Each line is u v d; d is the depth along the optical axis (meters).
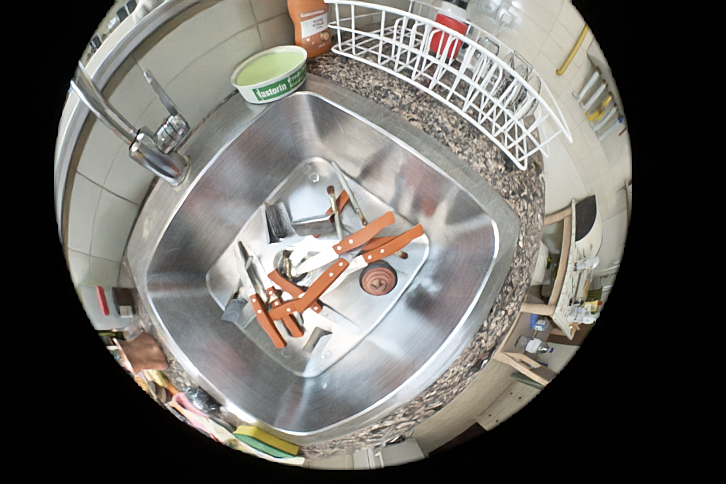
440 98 0.196
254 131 0.221
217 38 0.146
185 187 0.167
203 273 0.253
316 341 0.225
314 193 0.346
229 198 0.245
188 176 0.173
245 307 0.246
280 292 0.250
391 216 0.264
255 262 0.285
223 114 0.216
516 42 0.247
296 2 0.158
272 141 0.264
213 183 0.202
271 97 0.209
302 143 0.328
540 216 0.146
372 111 0.208
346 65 0.259
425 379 0.077
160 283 0.134
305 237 0.311
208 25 0.116
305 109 0.256
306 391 0.132
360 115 0.205
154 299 0.100
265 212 0.328
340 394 0.105
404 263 0.290
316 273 0.285
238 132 0.200
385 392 0.078
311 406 0.089
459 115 0.216
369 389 0.095
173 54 0.102
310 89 0.228
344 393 0.105
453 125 0.207
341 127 0.246
